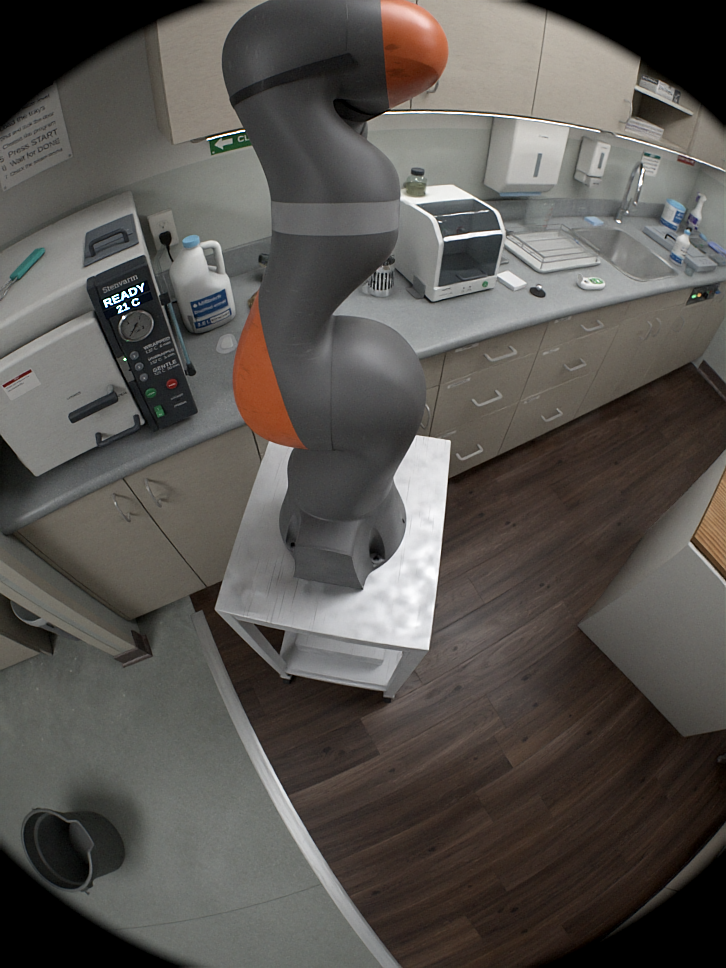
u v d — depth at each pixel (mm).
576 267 1398
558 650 1576
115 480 923
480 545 1815
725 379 2319
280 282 424
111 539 1104
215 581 1581
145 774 1284
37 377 660
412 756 1380
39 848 872
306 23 223
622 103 888
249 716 1443
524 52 690
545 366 1506
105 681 1462
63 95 569
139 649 1463
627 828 1150
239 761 1349
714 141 1112
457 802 1282
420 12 233
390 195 374
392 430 537
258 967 869
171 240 1061
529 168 1268
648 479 2004
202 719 1423
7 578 829
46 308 611
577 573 1746
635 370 1977
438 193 1122
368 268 421
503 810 1255
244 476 1196
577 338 1459
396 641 750
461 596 1701
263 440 1121
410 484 916
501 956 893
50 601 988
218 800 1262
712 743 1286
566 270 1390
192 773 1308
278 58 249
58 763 1247
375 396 496
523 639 1605
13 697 1361
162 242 1051
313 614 773
